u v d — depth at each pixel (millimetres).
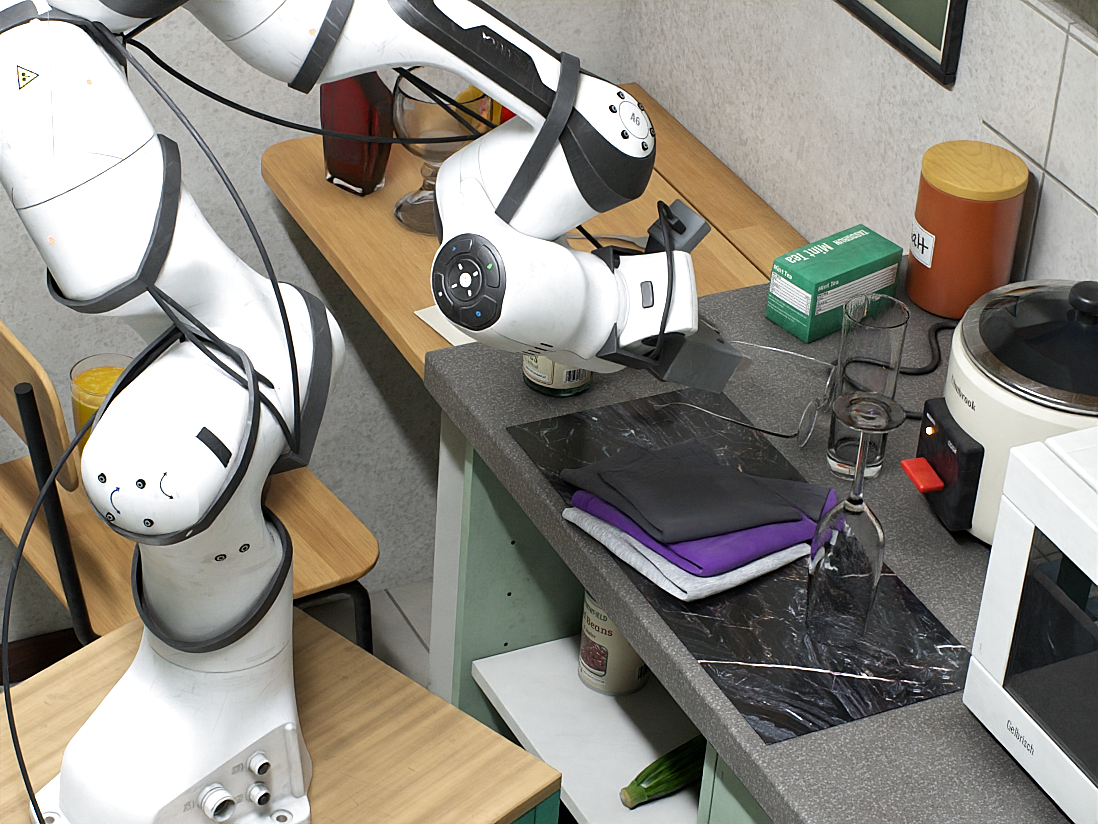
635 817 2602
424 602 3765
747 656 2236
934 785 2117
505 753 2153
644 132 2041
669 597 2296
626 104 2040
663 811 2612
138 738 2002
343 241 3078
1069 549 2002
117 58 1870
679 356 2140
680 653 2235
